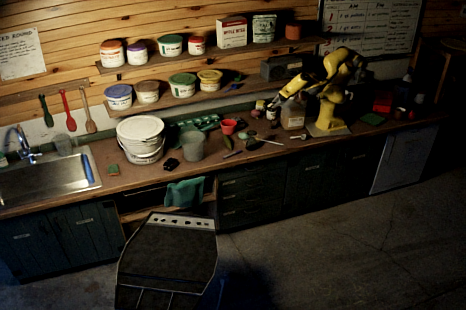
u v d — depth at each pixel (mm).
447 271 3341
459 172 4272
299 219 3813
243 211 3496
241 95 3413
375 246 3568
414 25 3414
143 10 2635
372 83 3757
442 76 3467
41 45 2562
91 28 2604
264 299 3208
